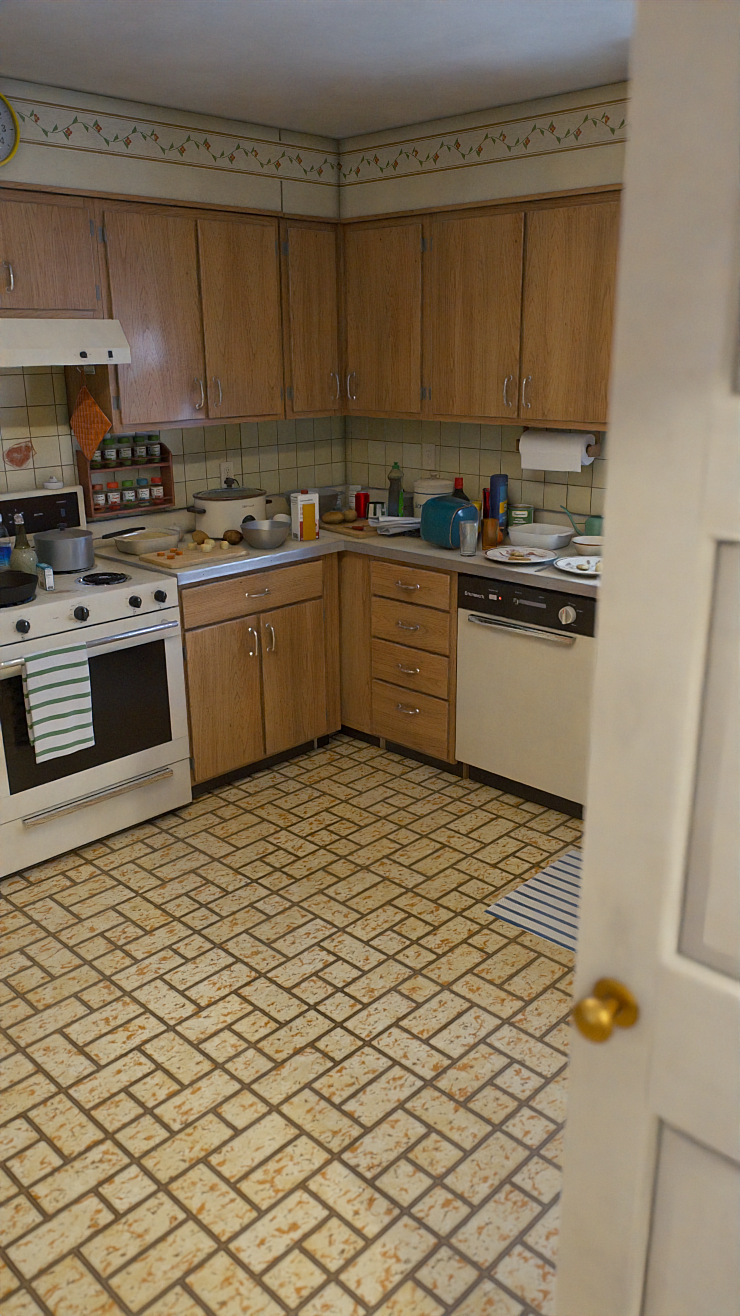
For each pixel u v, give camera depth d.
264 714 3.873
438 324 3.783
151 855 3.383
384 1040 2.477
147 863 3.331
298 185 3.812
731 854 1.023
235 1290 1.827
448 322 3.748
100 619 3.222
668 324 0.943
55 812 3.211
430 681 3.832
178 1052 2.442
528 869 3.271
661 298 0.942
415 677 3.884
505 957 2.806
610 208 3.197
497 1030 2.509
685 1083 1.128
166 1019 2.561
